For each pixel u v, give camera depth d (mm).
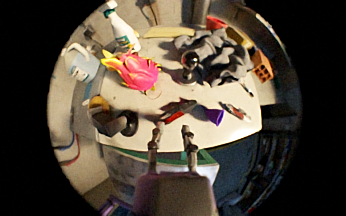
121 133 179
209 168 180
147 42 236
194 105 174
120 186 169
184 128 124
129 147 181
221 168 999
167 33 229
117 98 203
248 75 201
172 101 195
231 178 927
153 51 224
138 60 122
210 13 185
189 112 190
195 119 187
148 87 165
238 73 122
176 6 163
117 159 192
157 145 91
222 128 181
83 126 196
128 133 171
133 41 174
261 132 1028
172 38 234
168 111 174
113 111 198
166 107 193
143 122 190
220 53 145
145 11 172
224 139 176
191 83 187
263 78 262
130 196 159
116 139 185
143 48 230
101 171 462
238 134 175
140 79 133
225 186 897
